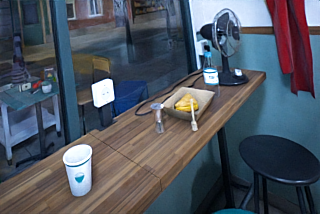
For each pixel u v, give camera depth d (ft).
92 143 2.601
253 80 3.825
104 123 2.895
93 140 2.658
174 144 2.403
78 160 2.084
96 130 2.868
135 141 2.539
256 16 4.677
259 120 4.785
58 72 3.042
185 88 3.520
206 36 4.118
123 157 2.297
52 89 6.816
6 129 7.049
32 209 1.813
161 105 2.746
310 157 3.189
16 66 8.244
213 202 4.962
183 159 2.217
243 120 5.034
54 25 3.017
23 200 1.913
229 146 5.322
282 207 4.568
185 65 15.185
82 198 1.859
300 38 4.019
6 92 7.066
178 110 2.838
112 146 2.500
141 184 1.928
